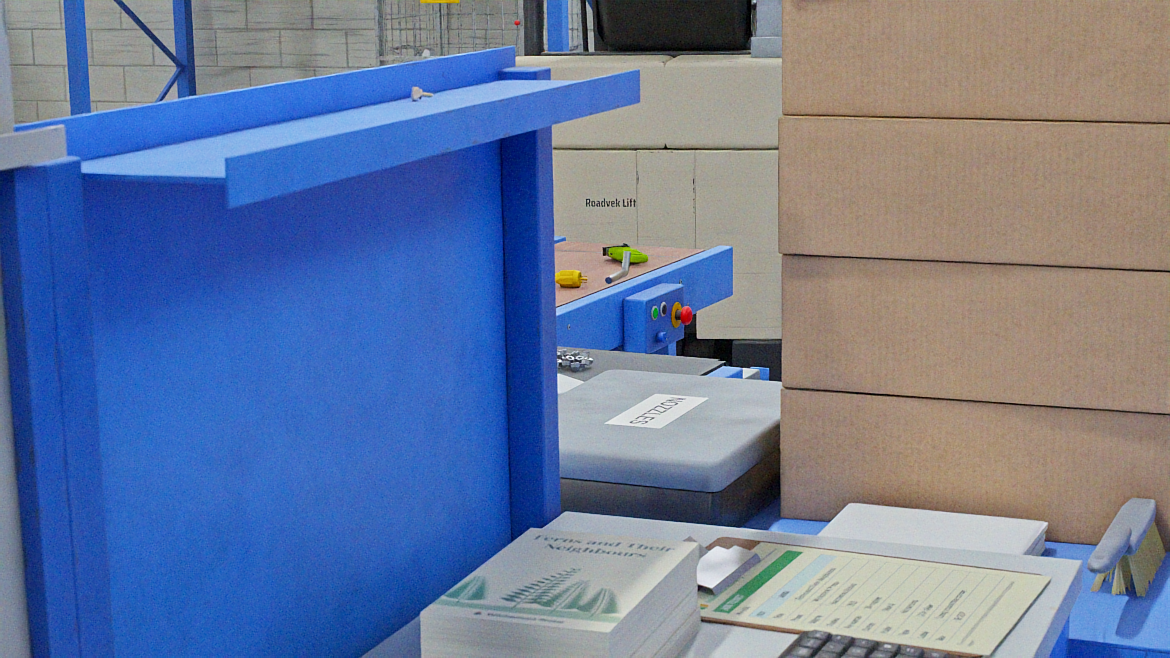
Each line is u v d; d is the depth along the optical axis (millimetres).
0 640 1269
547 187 2002
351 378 1732
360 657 1678
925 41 2158
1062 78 2110
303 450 1662
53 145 1230
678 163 6166
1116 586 2035
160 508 1471
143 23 10729
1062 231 2135
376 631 1801
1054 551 2178
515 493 2054
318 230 1664
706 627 1733
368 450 1768
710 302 4736
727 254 4808
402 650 1691
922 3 2151
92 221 1375
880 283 2223
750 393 2512
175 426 1484
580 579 1626
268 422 1607
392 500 1816
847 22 2186
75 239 1292
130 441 1432
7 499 1268
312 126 1557
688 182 6173
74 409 1301
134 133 1415
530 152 1977
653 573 1637
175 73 11058
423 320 1854
